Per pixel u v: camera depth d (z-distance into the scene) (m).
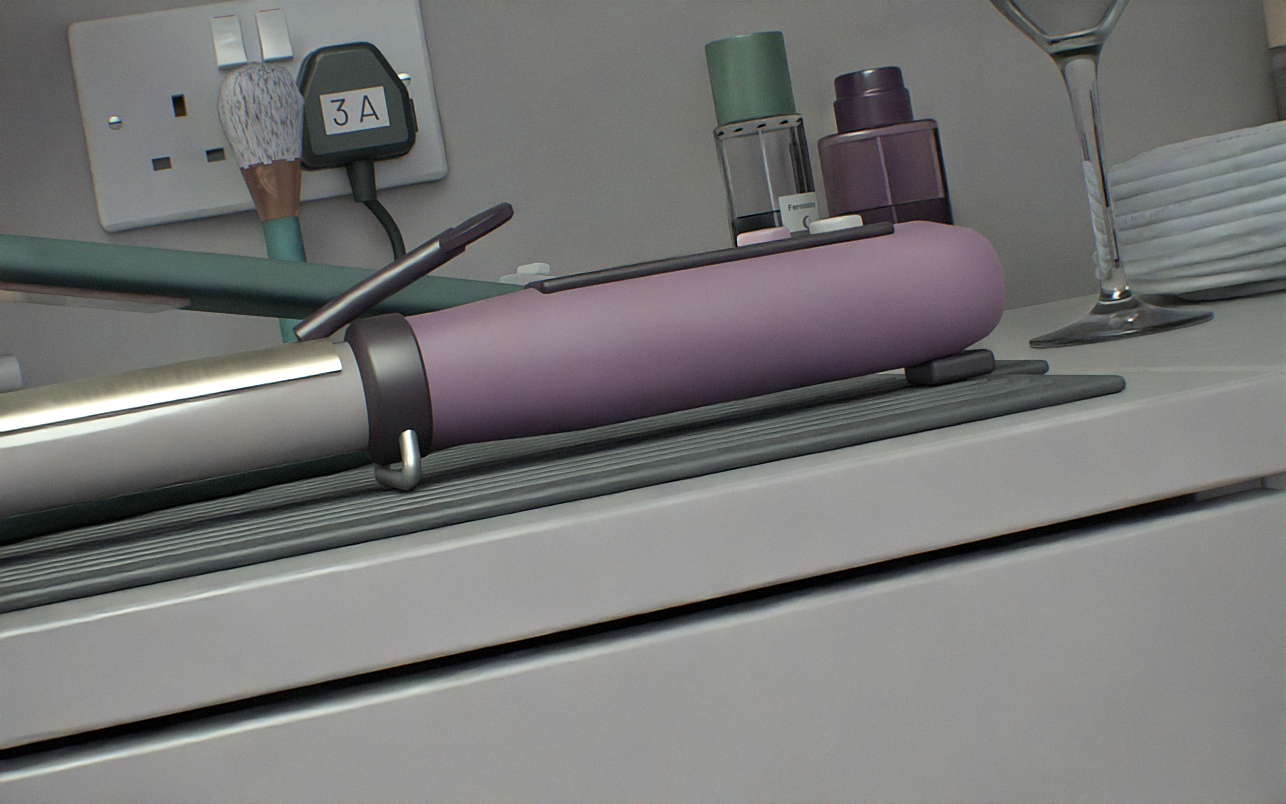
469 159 0.920
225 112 0.825
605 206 0.937
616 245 0.939
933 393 0.508
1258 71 1.027
